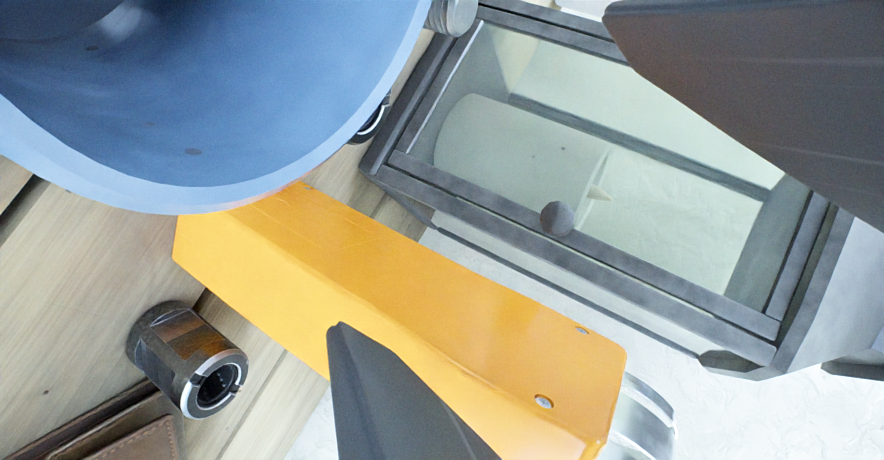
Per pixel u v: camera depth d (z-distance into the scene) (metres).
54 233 0.131
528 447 0.110
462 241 0.356
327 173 0.241
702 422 0.306
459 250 0.402
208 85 0.091
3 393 0.136
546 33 0.247
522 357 0.131
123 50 0.102
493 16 0.260
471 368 0.117
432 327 0.131
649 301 0.196
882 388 0.287
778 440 0.290
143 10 0.112
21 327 0.133
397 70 0.086
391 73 0.085
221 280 0.160
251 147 0.076
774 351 0.175
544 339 0.146
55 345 0.145
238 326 0.228
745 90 0.054
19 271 0.126
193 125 0.079
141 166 0.057
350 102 0.084
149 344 0.164
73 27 0.109
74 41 0.105
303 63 0.091
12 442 0.145
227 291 0.159
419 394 0.063
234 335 0.228
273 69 0.092
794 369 0.173
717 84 0.056
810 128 0.051
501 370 0.121
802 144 0.054
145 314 0.172
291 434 0.329
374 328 0.130
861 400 0.287
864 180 0.051
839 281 0.173
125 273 0.159
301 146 0.078
